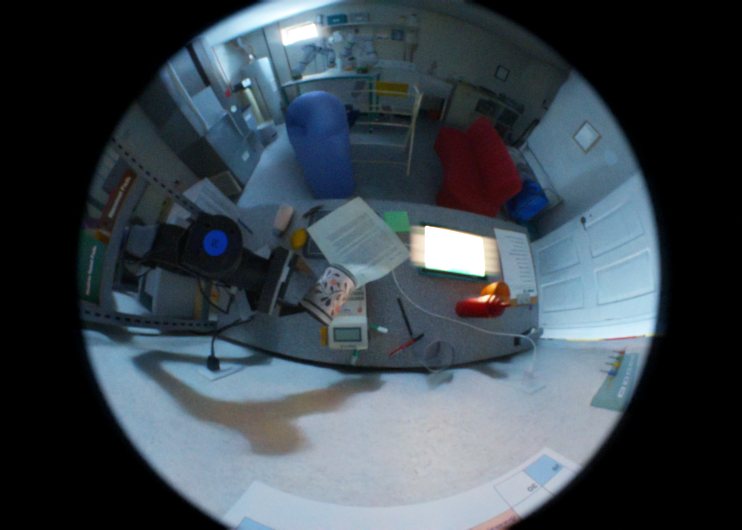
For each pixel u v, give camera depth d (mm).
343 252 500
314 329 450
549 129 590
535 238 1253
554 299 905
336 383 335
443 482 57
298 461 88
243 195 1674
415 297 469
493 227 522
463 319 450
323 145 896
